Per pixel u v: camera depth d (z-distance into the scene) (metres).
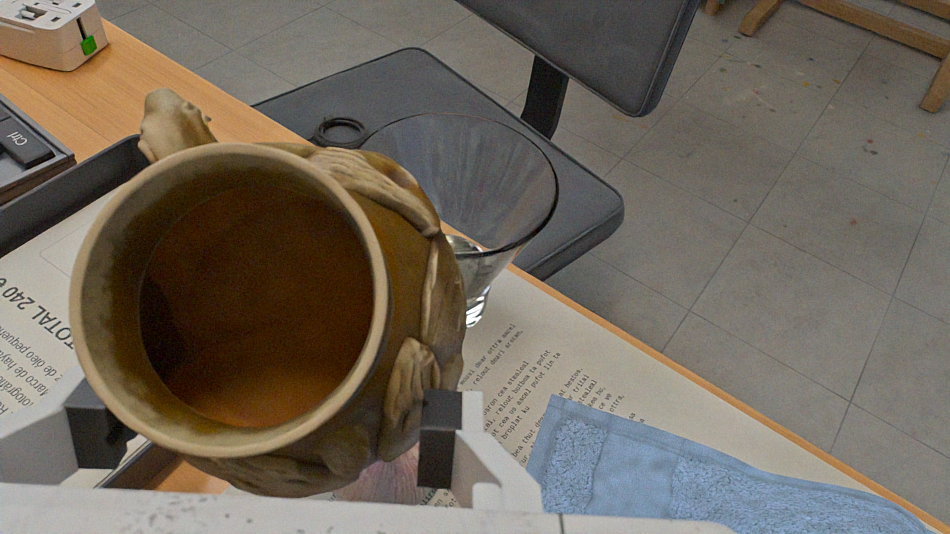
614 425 0.361
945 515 1.175
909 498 1.189
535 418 0.364
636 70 0.828
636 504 0.334
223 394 0.206
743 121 1.874
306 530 0.118
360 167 0.180
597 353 0.395
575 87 1.897
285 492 0.177
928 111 2.003
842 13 2.277
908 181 1.775
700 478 0.345
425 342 0.176
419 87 1.045
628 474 0.344
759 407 1.279
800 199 1.683
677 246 1.533
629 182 1.659
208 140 0.170
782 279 1.500
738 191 1.679
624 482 0.341
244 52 1.844
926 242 1.628
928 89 2.032
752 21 2.133
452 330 0.185
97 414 0.154
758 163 1.759
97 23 0.523
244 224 0.212
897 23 2.213
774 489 0.331
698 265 1.501
